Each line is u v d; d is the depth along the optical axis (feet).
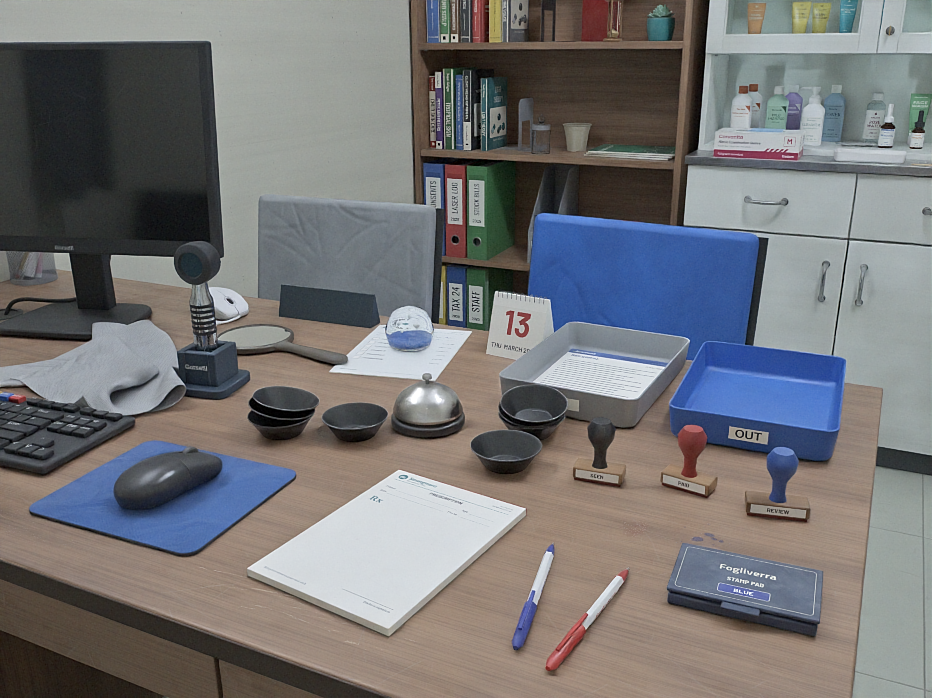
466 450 3.124
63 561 2.476
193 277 3.521
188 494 2.810
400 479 2.866
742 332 4.910
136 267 6.417
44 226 4.376
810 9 7.924
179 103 4.097
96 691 4.948
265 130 7.498
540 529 2.617
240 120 7.199
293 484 2.895
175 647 2.381
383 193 9.376
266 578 2.354
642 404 3.299
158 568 2.439
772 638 2.134
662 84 9.262
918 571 6.676
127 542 2.567
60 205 4.333
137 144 4.183
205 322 3.583
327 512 2.721
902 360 7.776
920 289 7.538
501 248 10.173
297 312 4.617
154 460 2.769
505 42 8.939
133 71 4.098
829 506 2.731
